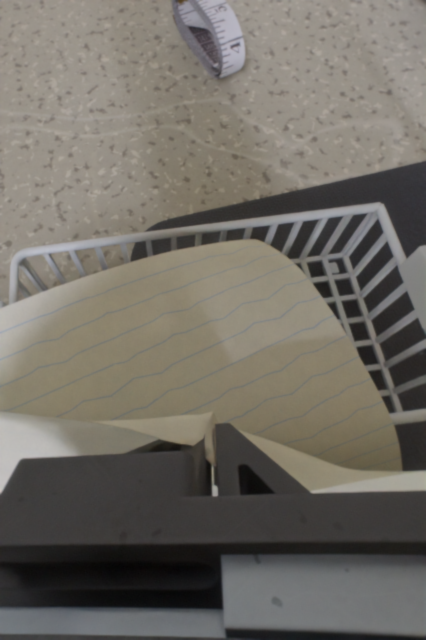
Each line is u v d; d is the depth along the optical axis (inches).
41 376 5.00
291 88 9.98
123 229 8.51
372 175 8.74
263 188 8.79
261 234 8.25
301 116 9.59
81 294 5.25
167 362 5.11
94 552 1.99
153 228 8.41
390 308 7.50
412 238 8.08
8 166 9.34
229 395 5.05
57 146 9.52
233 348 5.18
